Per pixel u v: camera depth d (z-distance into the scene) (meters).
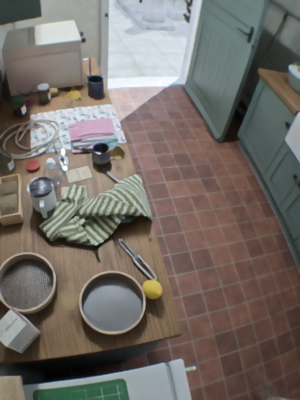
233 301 1.830
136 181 1.142
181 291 1.873
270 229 2.094
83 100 1.418
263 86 1.809
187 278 1.915
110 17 4.170
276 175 1.971
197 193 2.244
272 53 2.099
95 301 0.933
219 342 1.703
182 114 2.717
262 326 1.736
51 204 1.048
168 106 2.775
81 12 2.054
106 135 1.228
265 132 1.976
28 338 0.815
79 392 0.836
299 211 1.768
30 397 0.825
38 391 0.834
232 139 2.568
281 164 1.877
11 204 1.044
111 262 0.996
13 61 1.240
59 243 1.030
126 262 0.996
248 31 1.542
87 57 2.527
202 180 2.308
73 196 1.076
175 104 2.797
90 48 2.435
